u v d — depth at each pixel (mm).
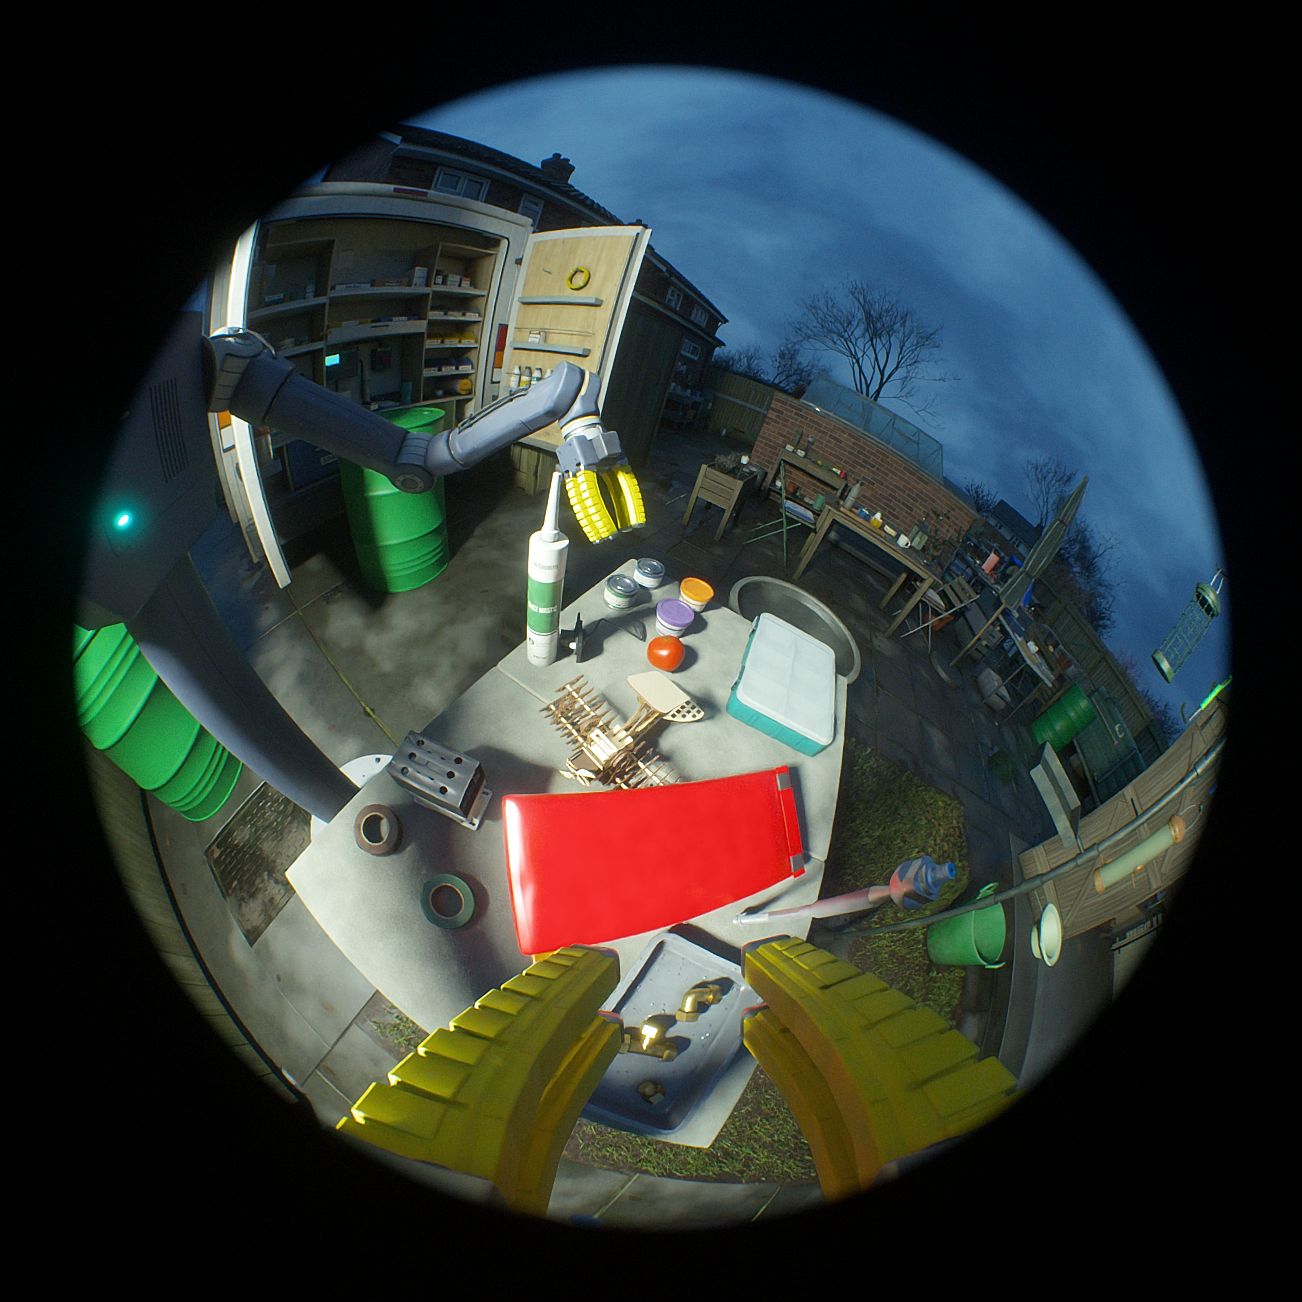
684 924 321
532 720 461
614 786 428
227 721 250
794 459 3719
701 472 2626
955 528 3441
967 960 645
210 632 209
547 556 389
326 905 198
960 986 683
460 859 306
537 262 1165
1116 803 615
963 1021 523
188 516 127
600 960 82
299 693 991
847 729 1743
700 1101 141
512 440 468
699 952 276
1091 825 757
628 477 492
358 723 1038
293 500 1063
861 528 2332
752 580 1100
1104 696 2180
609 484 511
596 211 3467
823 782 511
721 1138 305
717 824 337
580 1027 54
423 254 842
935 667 2611
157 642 113
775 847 355
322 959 432
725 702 581
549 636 489
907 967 803
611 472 504
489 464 2762
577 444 417
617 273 1132
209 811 454
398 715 1130
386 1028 378
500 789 381
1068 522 1291
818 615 1140
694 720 538
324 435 314
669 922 268
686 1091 161
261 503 505
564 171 3365
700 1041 214
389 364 1295
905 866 158
